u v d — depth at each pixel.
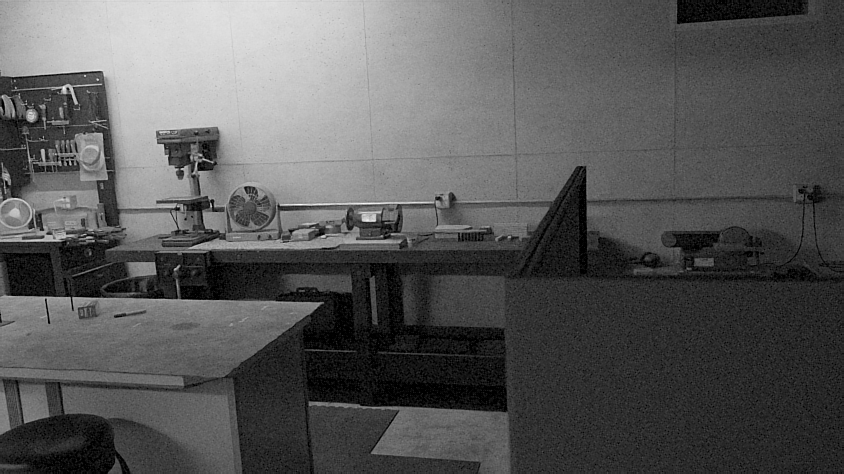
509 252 4.075
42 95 5.278
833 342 0.667
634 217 4.475
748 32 4.138
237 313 3.266
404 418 4.308
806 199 4.158
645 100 4.339
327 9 4.723
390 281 4.859
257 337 2.894
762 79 4.163
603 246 4.553
